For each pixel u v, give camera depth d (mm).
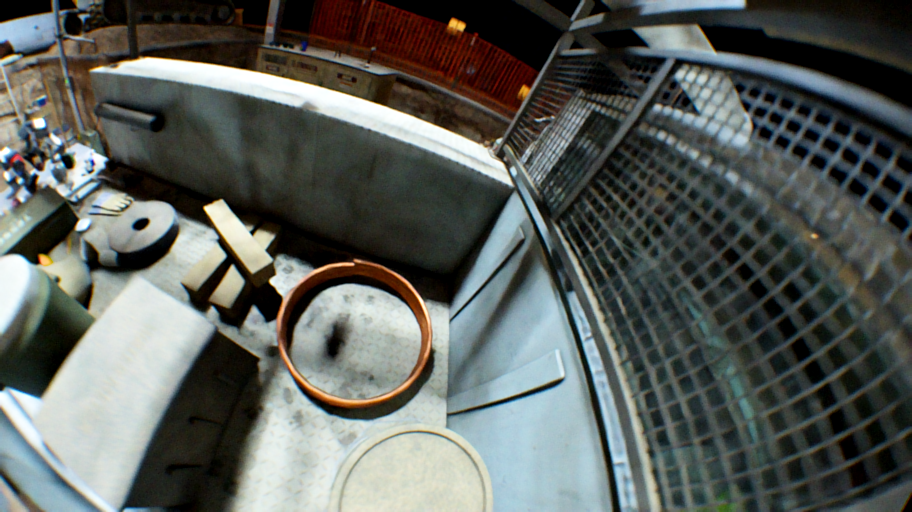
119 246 442
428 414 689
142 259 517
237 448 381
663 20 246
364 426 587
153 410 194
